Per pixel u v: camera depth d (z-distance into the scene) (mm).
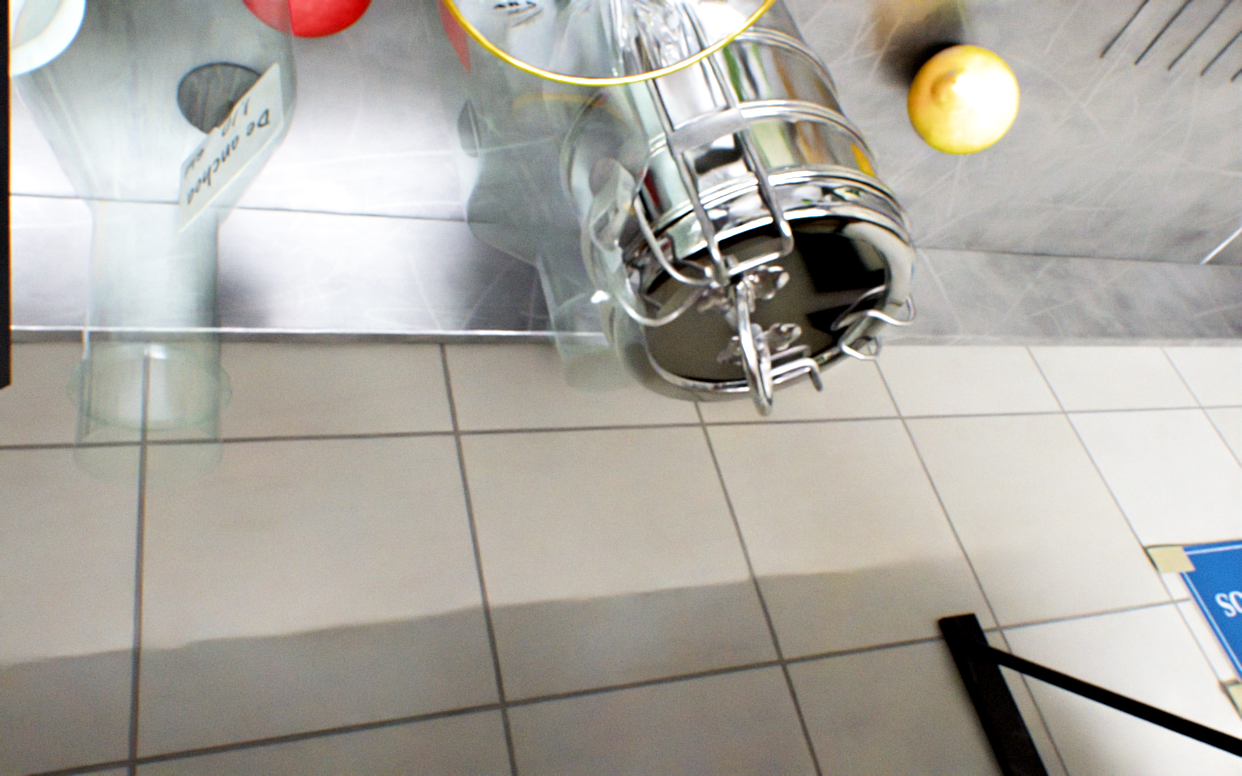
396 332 522
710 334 428
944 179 669
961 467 621
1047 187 707
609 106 426
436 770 407
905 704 501
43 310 460
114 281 482
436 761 409
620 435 545
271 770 386
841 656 506
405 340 529
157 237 507
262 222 536
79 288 474
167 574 418
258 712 397
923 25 546
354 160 529
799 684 488
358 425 493
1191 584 623
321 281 525
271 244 529
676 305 403
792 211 365
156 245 504
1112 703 443
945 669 523
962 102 526
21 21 349
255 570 432
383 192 553
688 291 396
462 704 426
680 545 514
